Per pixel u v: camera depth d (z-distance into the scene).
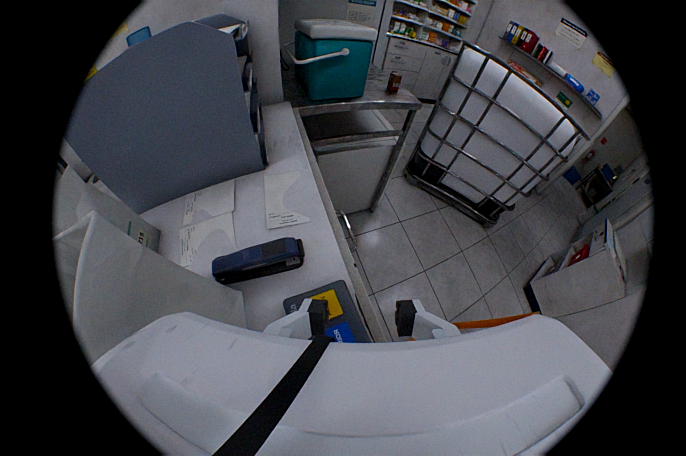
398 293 1.151
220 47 0.131
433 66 1.954
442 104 0.999
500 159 1.029
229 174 0.302
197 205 0.277
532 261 1.423
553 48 0.938
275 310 0.224
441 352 0.054
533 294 1.148
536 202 1.918
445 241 1.388
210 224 0.264
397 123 2.103
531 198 1.930
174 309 0.090
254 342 0.058
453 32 1.667
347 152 0.827
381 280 1.180
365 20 0.655
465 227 1.486
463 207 1.595
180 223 0.255
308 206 0.308
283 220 0.288
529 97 0.650
